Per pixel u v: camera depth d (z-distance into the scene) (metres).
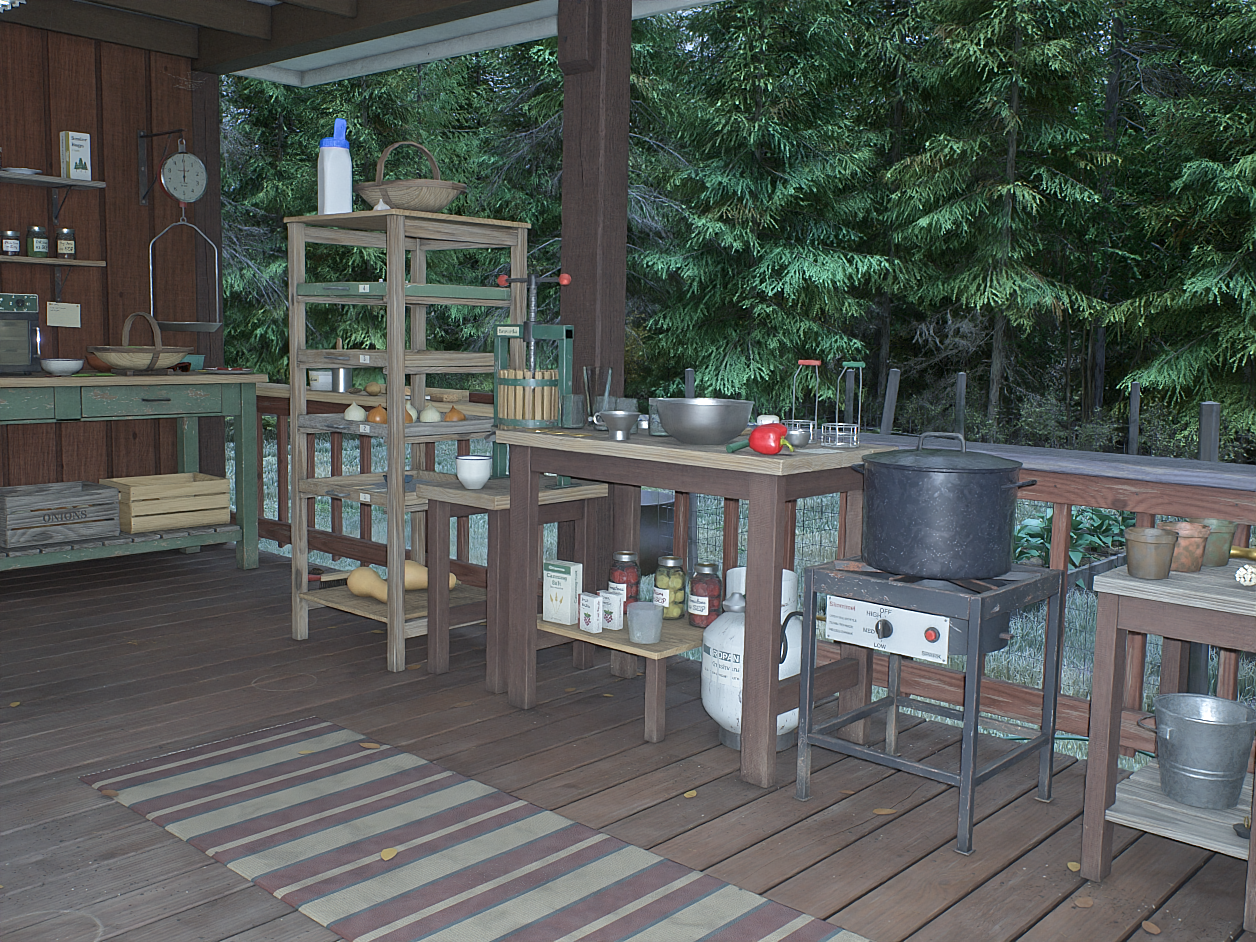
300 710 3.423
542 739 3.224
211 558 5.590
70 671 3.757
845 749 2.752
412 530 4.525
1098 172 20.964
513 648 3.484
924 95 27.097
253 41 5.240
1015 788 2.948
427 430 3.870
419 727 3.298
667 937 2.175
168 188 5.166
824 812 2.774
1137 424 11.393
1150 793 2.533
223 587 4.981
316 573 5.261
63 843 2.531
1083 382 21.935
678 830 2.657
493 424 4.077
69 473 5.338
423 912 2.247
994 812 2.816
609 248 3.979
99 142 5.314
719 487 2.943
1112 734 2.425
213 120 5.683
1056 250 21.474
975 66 21.386
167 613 4.522
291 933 2.177
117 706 3.425
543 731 3.288
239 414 5.259
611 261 3.992
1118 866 2.527
